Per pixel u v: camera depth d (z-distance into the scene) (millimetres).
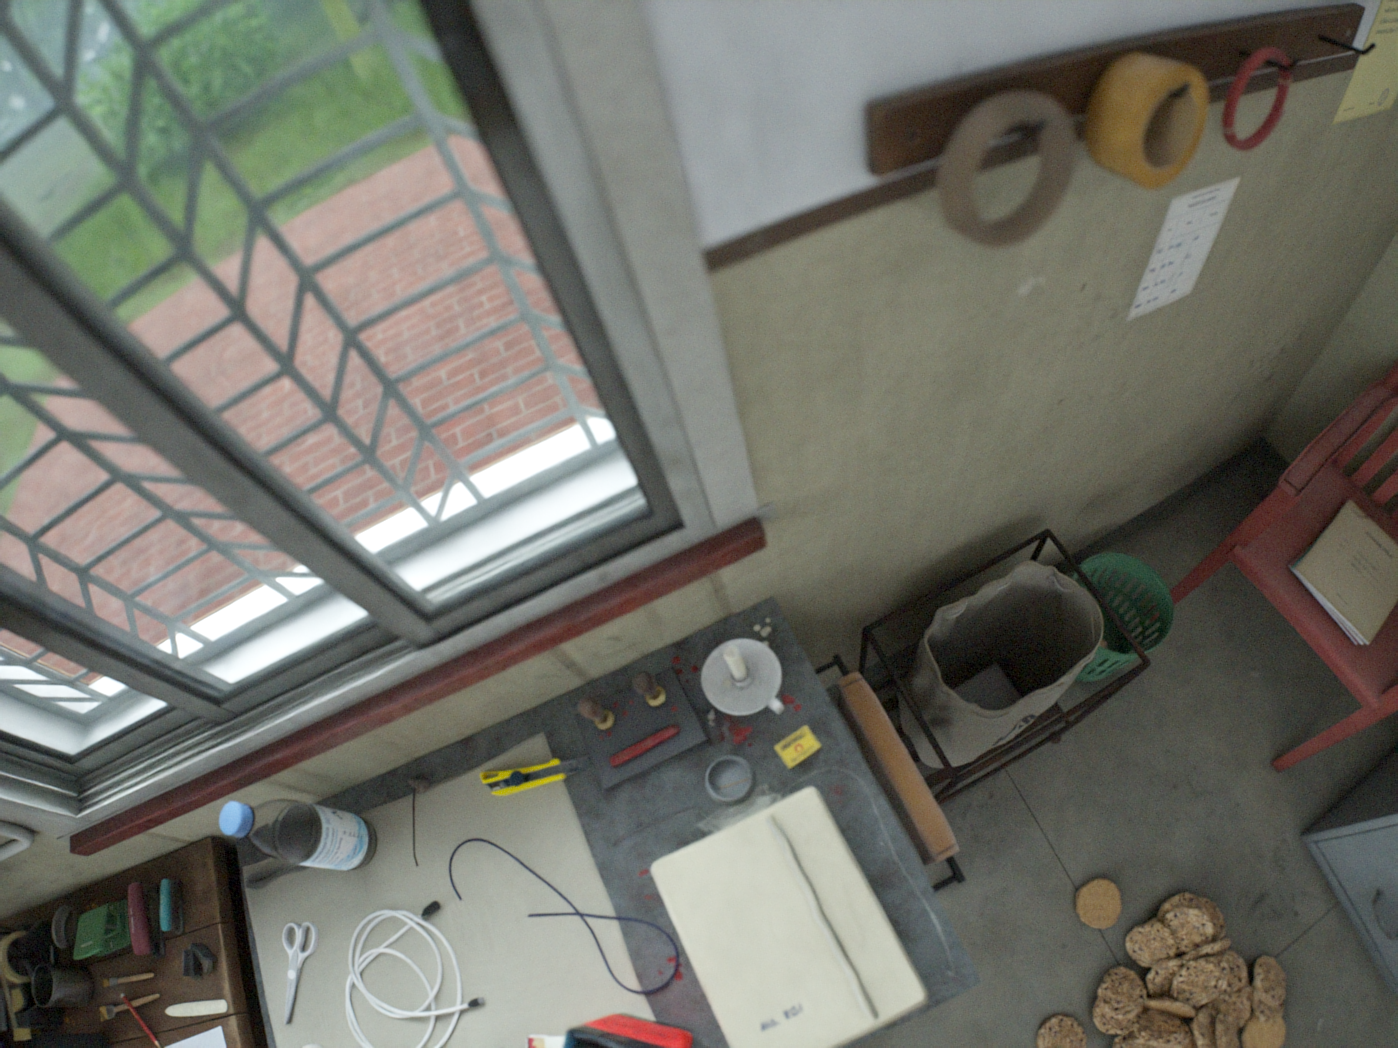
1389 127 636
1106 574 1436
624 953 769
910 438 794
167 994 790
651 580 771
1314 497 1158
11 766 668
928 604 1326
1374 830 929
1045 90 428
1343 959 993
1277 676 1360
